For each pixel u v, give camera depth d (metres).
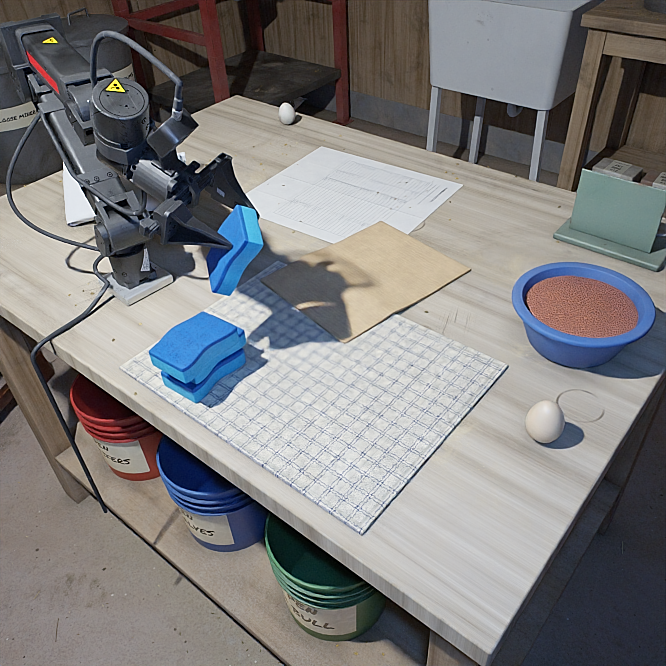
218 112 1.631
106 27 2.680
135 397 0.874
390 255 1.099
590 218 1.091
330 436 0.801
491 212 1.203
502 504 0.721
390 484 0.742
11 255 1.160
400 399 0.843
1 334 1.373
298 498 0.739
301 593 1.123
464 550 0.681
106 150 0.765
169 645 1.453
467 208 1.218
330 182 1.319
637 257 1.052
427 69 3.220
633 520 1.643
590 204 1.077
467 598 0.641
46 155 2.676
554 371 0.877
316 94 3.778
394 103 3.456
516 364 0.891
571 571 1.334
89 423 1.421
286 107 1.515
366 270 1.064
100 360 0.934
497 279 1.043
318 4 3.434
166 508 1.493
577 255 1.084
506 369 0.884
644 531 1.618
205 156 1.439
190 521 1.348
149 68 3.343
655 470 1.756
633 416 0.811
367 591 1.121
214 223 1.216
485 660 0.613
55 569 1.608
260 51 3.715
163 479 1.297
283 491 0.747
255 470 0.772
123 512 1.490
